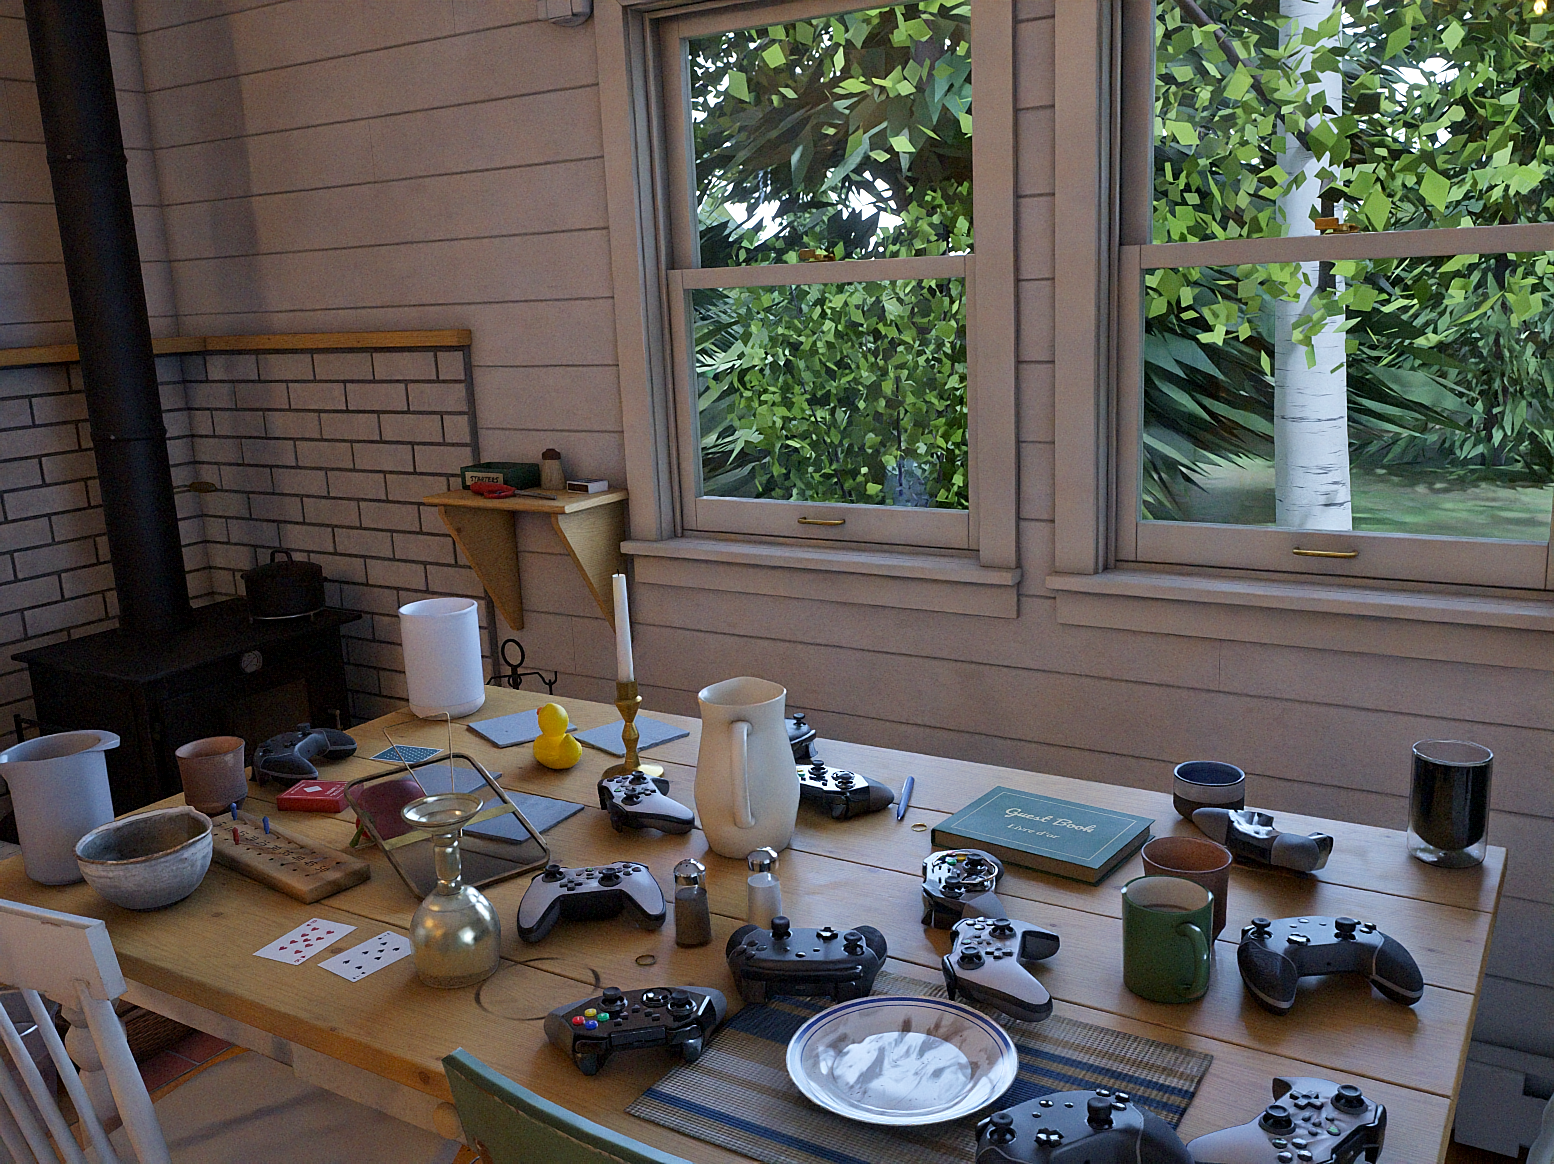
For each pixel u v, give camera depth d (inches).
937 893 54.70
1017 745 99.60
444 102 115.71
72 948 46.23
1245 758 90.76
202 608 133.04
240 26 126.90
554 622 121.69
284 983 53.07
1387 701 85.17
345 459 130.37
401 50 117.04
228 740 71.83
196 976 53.96
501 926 56.97
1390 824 86.64
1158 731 93.60
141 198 136.66
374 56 118.83
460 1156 90.03
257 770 74.06
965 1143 41.28
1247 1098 42.97
